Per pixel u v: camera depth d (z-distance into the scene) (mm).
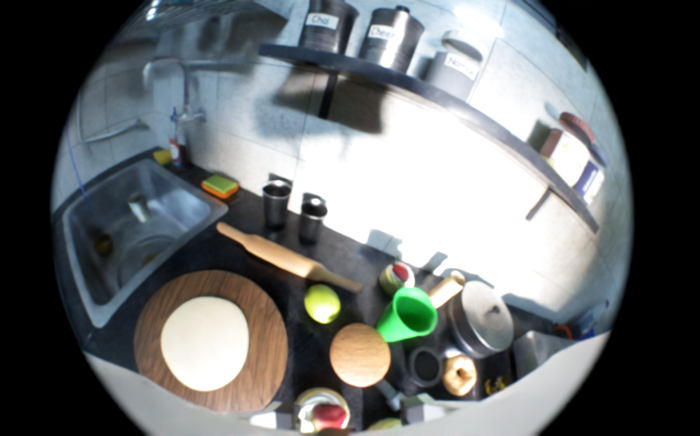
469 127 247
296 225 477
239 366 180
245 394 156
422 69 253
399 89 206
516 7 100
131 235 420
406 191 390
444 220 396
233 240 376
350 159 390
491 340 272
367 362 210
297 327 283
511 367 275
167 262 275
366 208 445
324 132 373
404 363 274
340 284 349
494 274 427
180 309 200
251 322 235
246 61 319
